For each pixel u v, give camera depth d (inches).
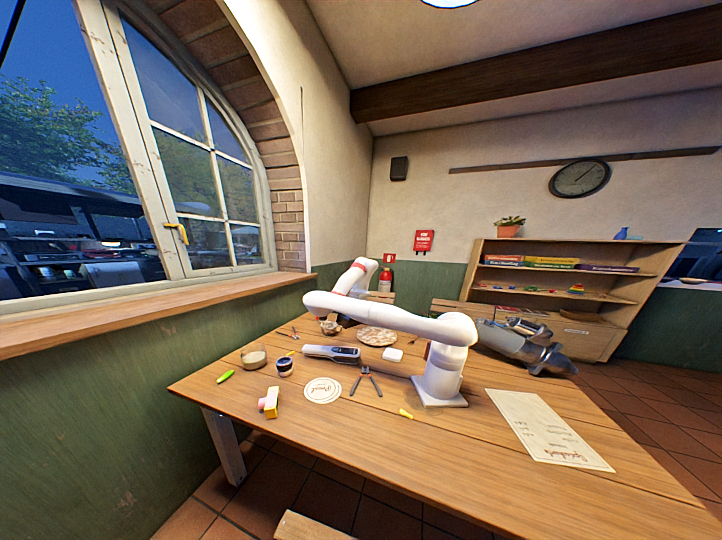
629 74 39.44
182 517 27.08
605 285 66.22
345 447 16.02
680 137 51.16
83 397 17.66
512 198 66.74
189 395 20.81
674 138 51.52
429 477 14.13
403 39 38.66
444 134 66.83
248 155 39.87
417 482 13.80
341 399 20.97
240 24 24.29
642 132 52.90
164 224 29.03
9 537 15.36
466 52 40.80
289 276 44.57
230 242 39.81
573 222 63.74
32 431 15.48
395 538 25.80
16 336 14.55
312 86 38.19
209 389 21.74
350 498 29.72
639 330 67.68
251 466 33.50
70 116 573.70
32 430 15.47
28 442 15.40
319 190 46.79
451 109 57.69
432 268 83.49
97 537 20.28
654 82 46.36
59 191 82.28
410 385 23.45
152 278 124.42
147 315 19.88
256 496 29.58
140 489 23.12
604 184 58.54
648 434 42.01
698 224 55.22
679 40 33.77
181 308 22.64
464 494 13.22
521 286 74.52
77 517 18.66
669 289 61.68
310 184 43.13
